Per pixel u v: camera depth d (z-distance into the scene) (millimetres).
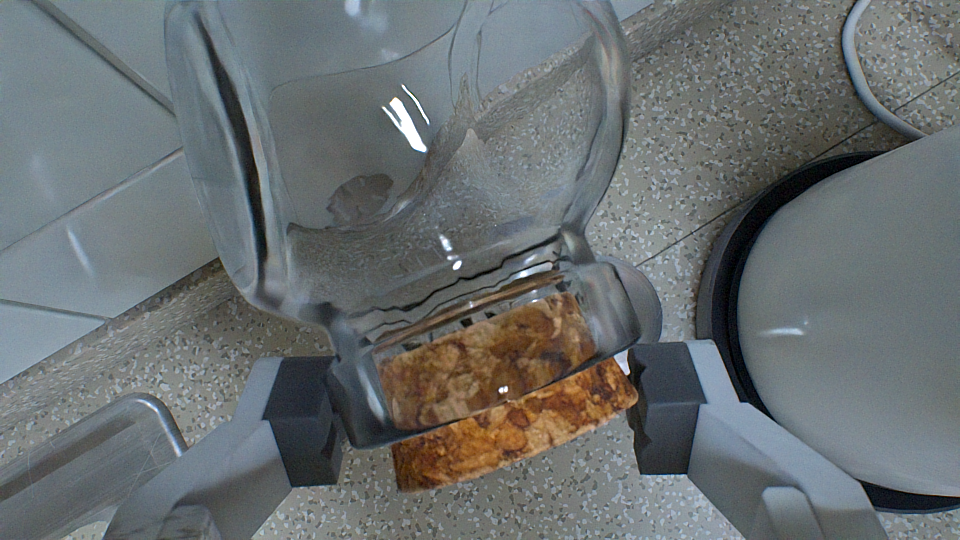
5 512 370
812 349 271
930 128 381
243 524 113
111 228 260
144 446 372
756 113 387
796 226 301
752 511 106
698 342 121
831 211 275
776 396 312
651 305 366
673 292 373
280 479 119
